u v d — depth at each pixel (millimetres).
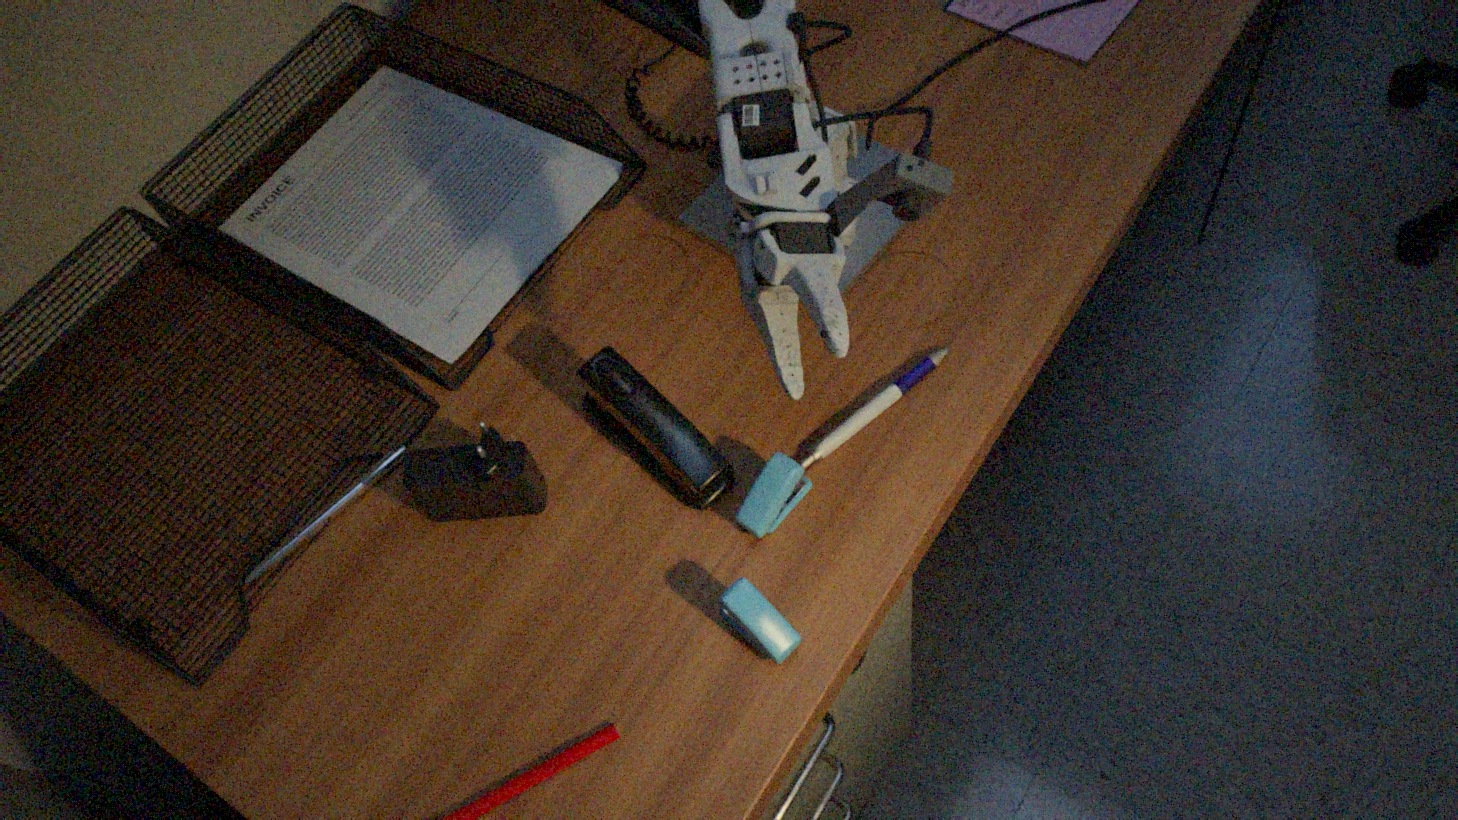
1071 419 1632
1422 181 1764
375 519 835
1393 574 1463
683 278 912
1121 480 1575
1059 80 968
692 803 704
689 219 925
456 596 795
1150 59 967
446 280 929
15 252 898
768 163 666
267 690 777
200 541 844
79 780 1205
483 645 774
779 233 637
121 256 963
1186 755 1384
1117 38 985
